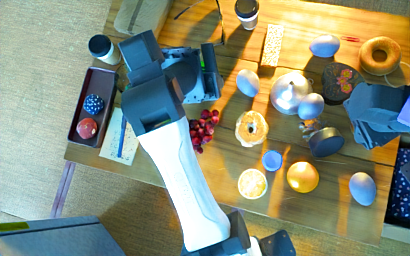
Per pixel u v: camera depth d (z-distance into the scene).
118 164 1.065
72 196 1.830
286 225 1.620
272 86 1.017
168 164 0.506
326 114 0.980
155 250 1.707
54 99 1.946
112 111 1.098
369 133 0.657
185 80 0.613
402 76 0.961
